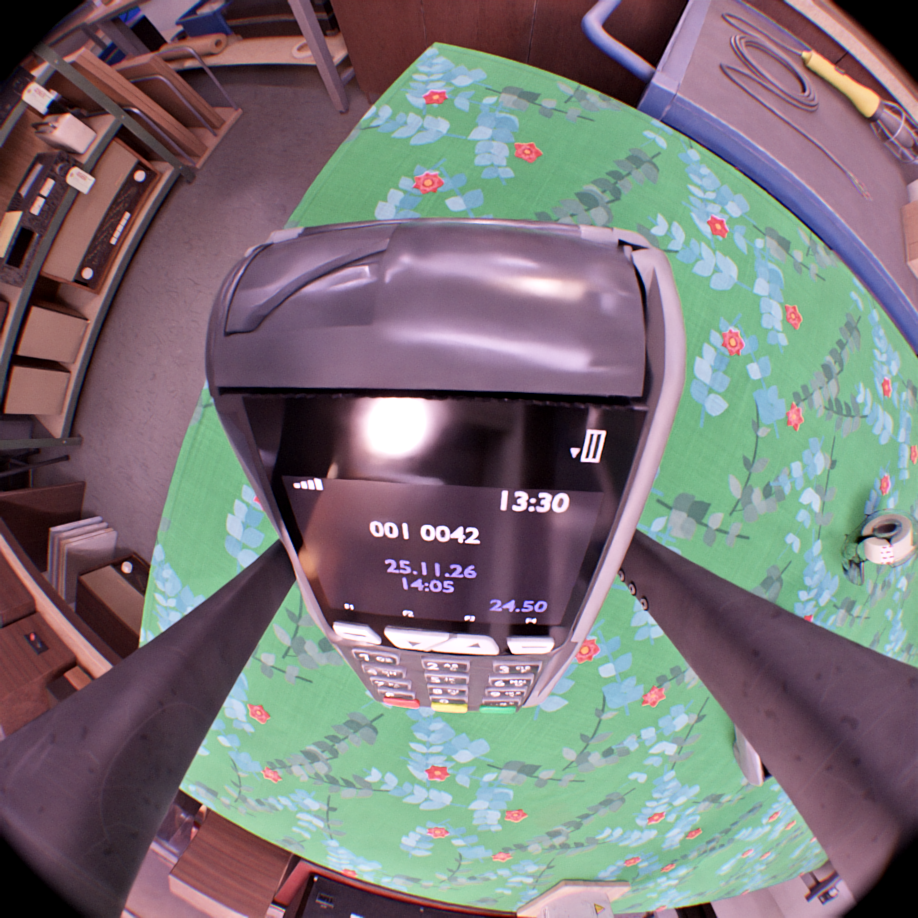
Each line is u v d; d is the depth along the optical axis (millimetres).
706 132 260
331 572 85
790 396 253
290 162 1075
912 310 238
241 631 68
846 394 251
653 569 75
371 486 68
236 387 63
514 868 289
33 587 576
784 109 235
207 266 1104
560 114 244
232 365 55
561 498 67
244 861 396
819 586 262
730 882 294
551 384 53
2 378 665
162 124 772
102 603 846
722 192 244
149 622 279
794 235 243
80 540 978
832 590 262
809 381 252
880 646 264
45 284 939
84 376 1140
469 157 249
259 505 269
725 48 231
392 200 253
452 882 293
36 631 519
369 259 56
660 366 54
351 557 81
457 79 244
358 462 65
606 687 271
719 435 257
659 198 247
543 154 248
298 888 452
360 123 249
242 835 452
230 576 273
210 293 1110
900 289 234
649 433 59
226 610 65
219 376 56
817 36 182
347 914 363
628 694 271
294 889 453
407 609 91
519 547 75
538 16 495
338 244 56
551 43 570
